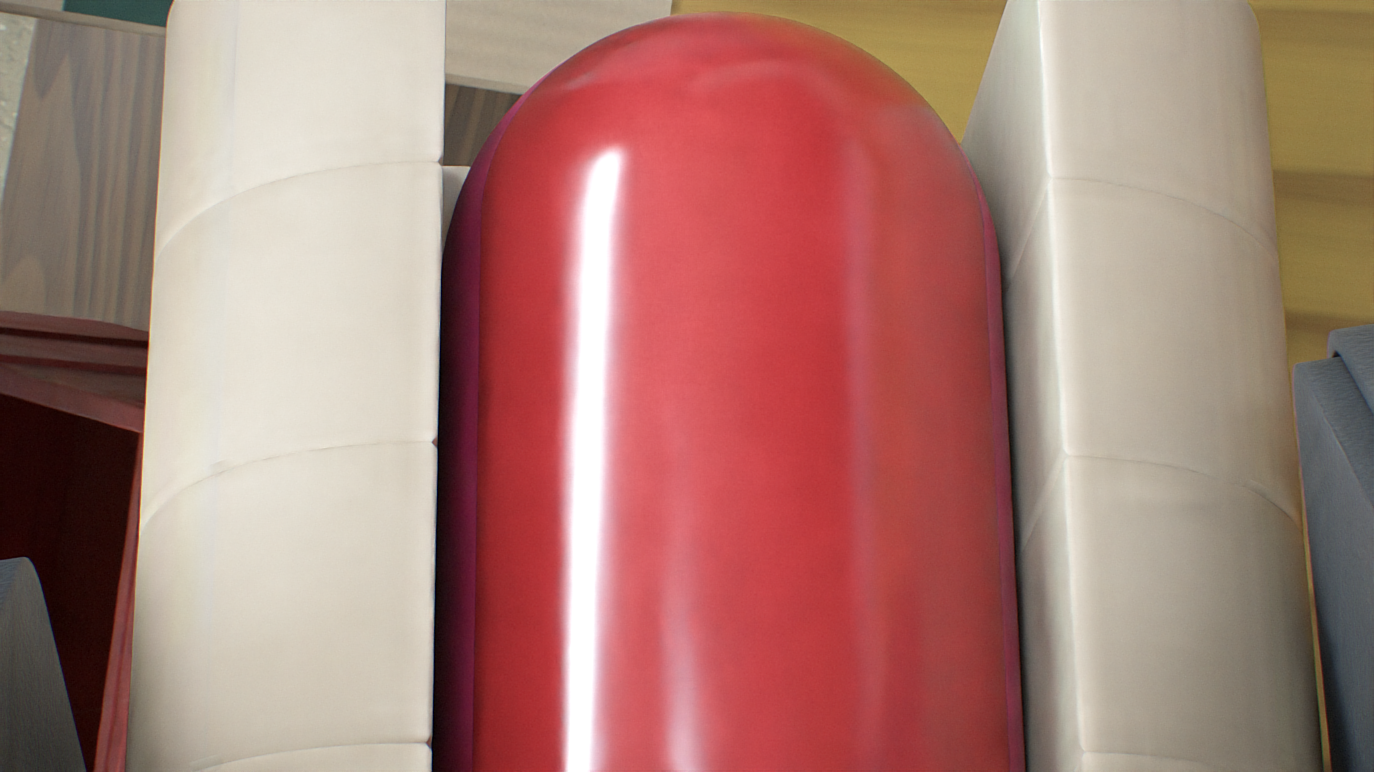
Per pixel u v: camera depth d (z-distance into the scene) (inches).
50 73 36.15
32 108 36.38
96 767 24.83
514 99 29.98
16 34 53.37
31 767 6.58
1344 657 6.67
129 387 27.27
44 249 35.96
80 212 35.45
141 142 34.65
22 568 6.76
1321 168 10.16
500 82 24.47
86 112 35.52
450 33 24.14
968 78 11.32
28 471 34.62
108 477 34.32
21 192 36.42
